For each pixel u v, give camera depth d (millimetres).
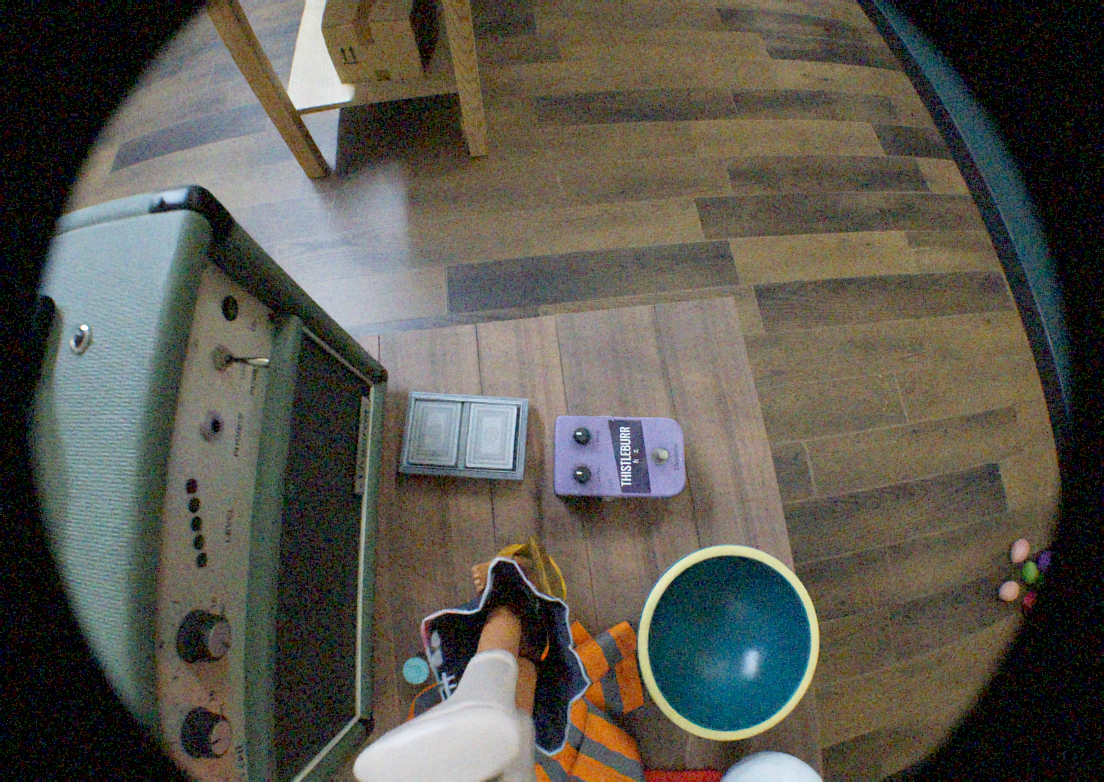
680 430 412
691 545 425
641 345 474
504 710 101
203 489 203
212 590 204
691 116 1501
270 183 1402
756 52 1601
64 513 143
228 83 1524
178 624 178
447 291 1315
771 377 1272
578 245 1361
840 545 1160
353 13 1065
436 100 1495
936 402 1265
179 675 173
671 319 482
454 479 436
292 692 257
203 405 205
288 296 261
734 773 339
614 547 424
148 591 147
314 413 309
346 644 343
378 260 1336
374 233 1359
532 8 1629
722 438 451
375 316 1291
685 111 1506
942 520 1179
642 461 404
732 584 398
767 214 1408
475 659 146
